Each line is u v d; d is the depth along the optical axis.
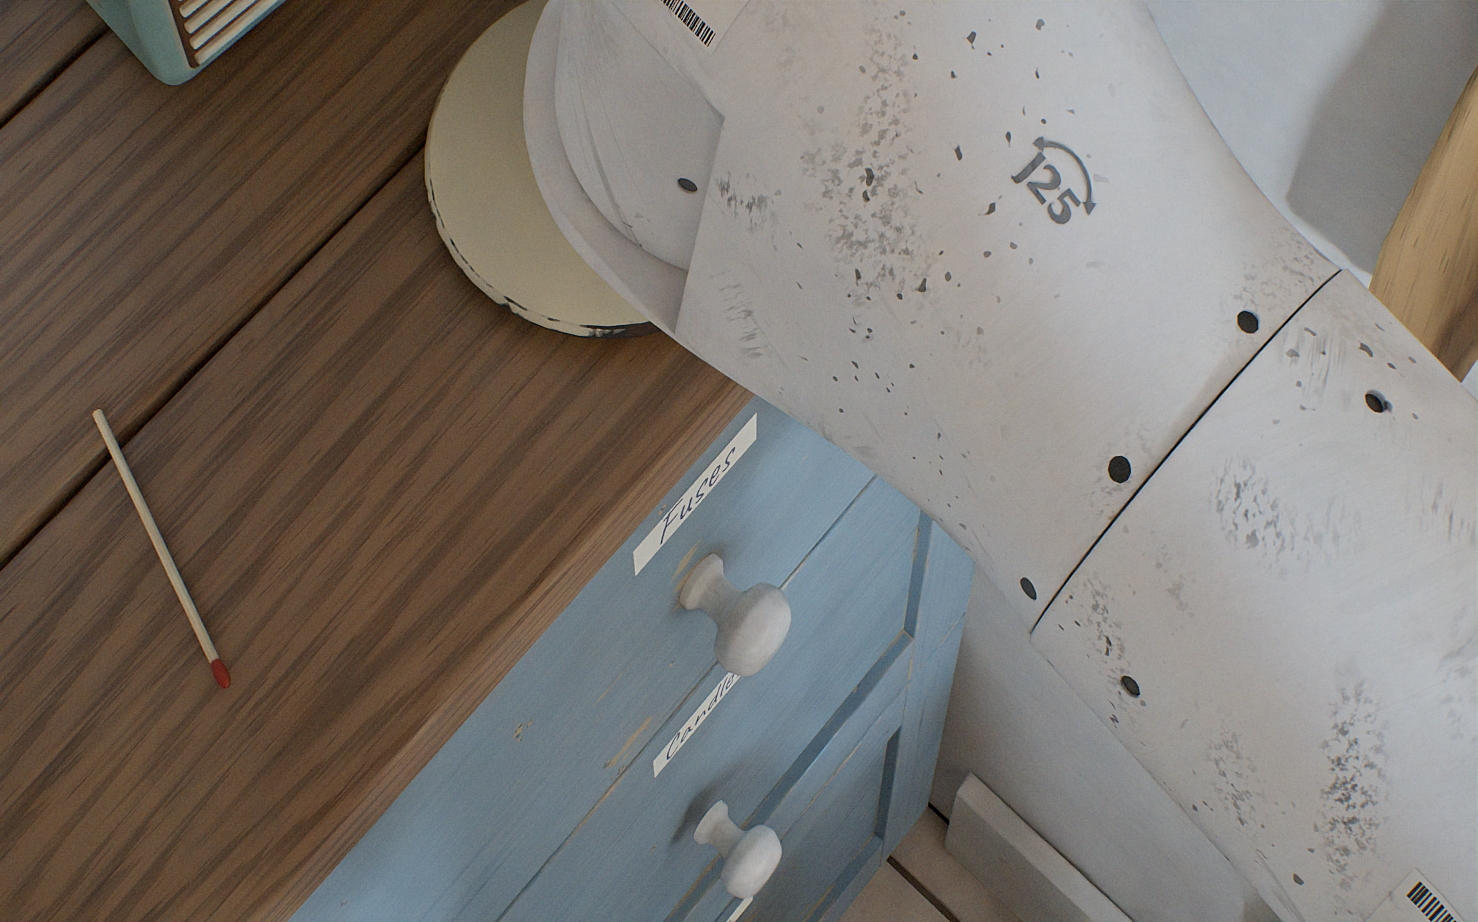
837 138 0.340
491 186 0.673
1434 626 0.325
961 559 1.071
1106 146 0.345
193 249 0.683
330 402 0.659
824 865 1.268
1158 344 0.339
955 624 1.149
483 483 0.647
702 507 0.718
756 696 0.937
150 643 0.627
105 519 0.644
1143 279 0.341
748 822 1.048
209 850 0.601
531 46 0.425
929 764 1.312
